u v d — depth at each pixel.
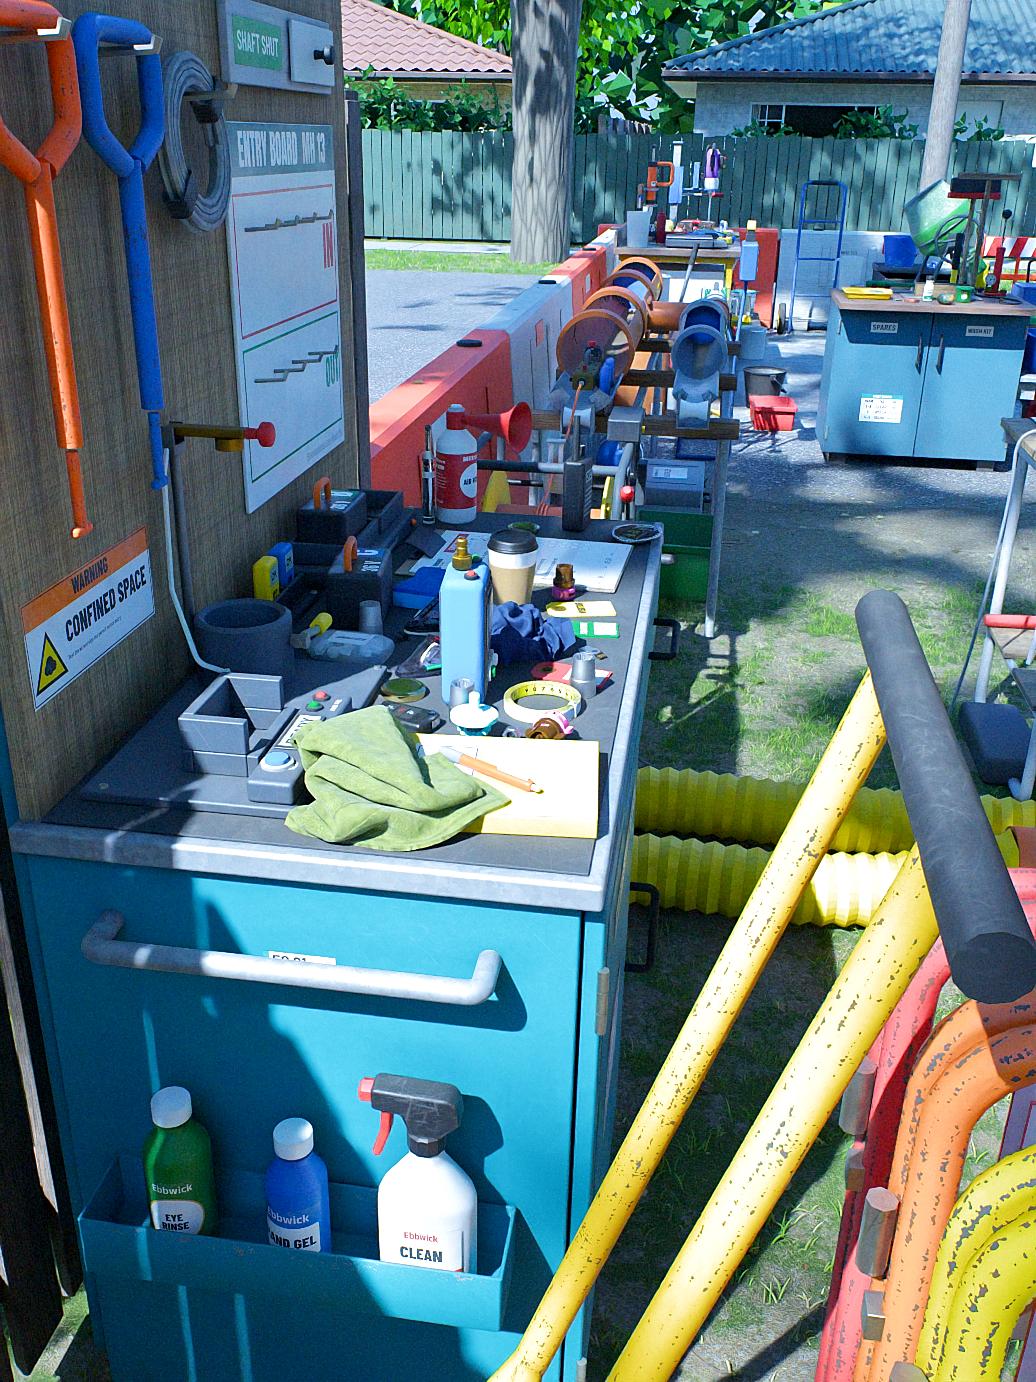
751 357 9.032
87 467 1.181
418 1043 1.178
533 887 1.071
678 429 3.789
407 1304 1.189
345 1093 1.217
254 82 1.488
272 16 1.529
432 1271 1.167
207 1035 1.215
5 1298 1.472
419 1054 1.183
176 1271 1.221
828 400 5.993
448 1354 1.342
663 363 6.769
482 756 1.231
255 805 1.151
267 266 1.596
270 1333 1.373
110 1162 1.305
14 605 1.073
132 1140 1.288
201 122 1.329
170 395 1.352
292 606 1.636
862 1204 0.812
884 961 0.580
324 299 1.841
